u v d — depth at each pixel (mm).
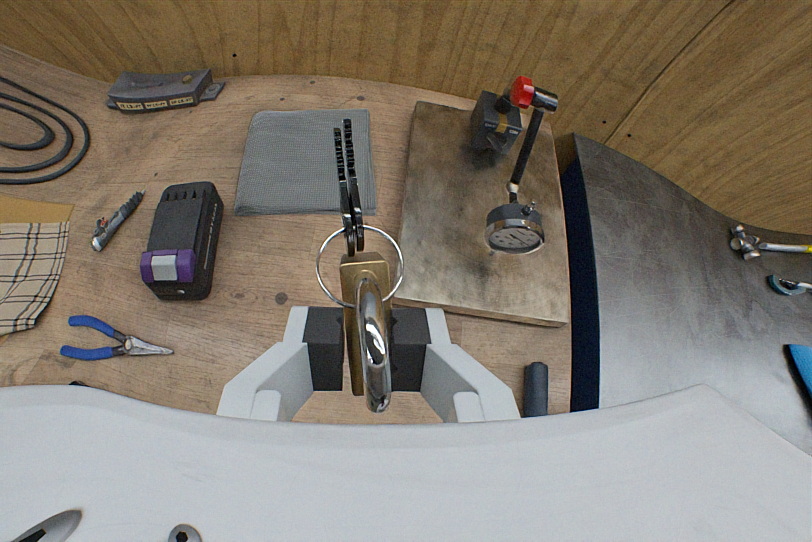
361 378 117
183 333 370
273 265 410
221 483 52
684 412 66
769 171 497
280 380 88
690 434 61
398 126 495
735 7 315
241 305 391
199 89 442
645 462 57
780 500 50
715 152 474
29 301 327
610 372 437
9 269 339
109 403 58
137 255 384
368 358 85
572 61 415
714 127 431
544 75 460
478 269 418
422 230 422
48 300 335
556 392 418
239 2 347
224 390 78
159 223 341
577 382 532
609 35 344
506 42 416
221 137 450
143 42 396
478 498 55
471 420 77
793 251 613
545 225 452
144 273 322
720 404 67
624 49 357
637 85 407
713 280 538
